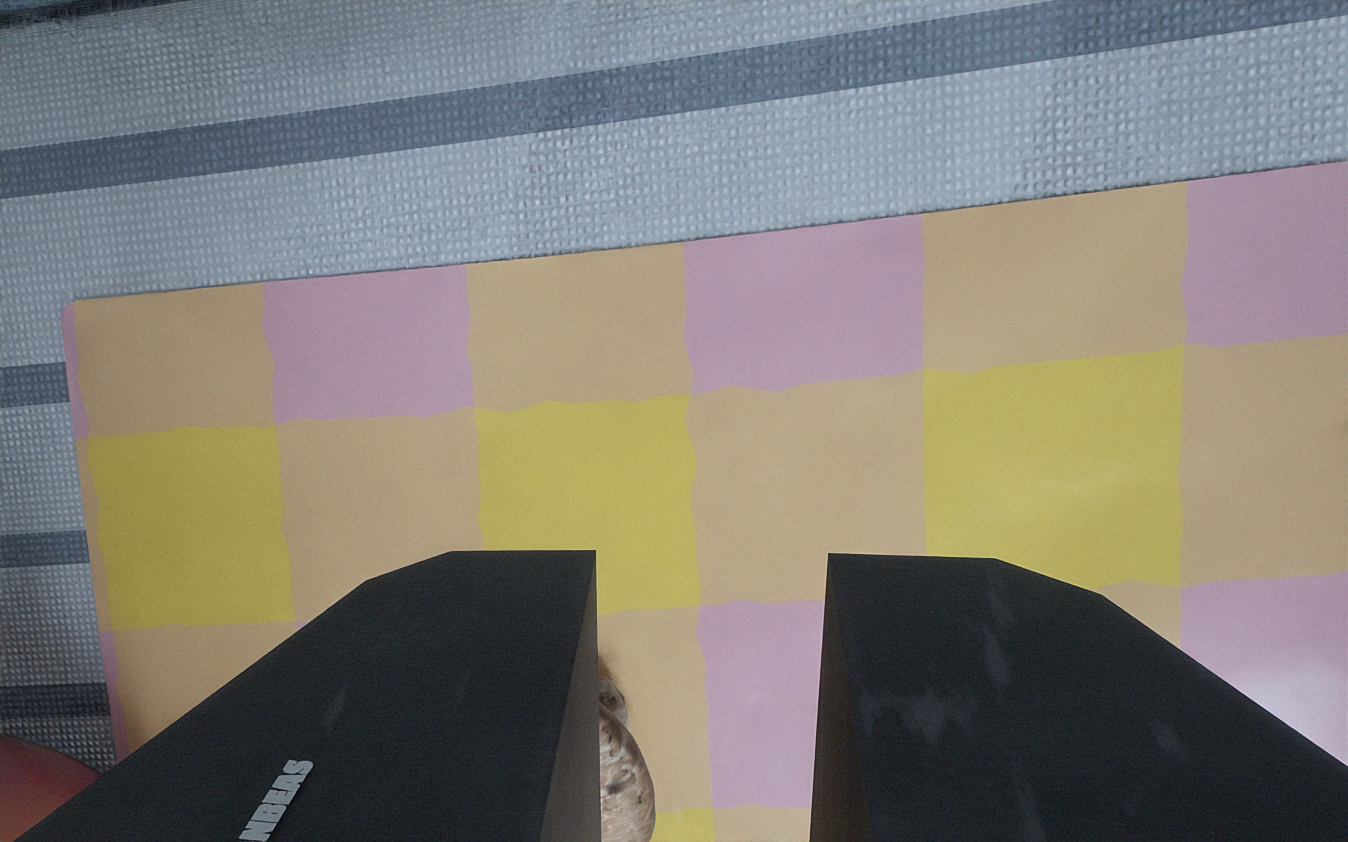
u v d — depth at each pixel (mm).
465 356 258
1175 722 70
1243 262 227
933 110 234
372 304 260
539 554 93
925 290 238
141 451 276
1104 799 64
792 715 256
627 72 244
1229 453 232
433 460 263
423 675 80
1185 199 227
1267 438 231
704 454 251
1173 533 237
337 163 258
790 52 237
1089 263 232
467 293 256
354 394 264
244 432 270
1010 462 240
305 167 259
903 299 239
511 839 65
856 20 234
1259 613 236
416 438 263
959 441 241
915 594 84
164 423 274
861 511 247
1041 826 63
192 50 261
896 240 238
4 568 288
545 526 260
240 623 278
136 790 71
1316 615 234
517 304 254
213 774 72
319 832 67
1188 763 67
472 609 87
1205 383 231
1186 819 63
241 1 257
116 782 72
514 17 247
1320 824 62
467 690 78
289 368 266
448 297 256
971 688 74
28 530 285
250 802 69
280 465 270
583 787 88
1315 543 232
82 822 69
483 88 250
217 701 79
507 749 72
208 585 278
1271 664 237
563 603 86
